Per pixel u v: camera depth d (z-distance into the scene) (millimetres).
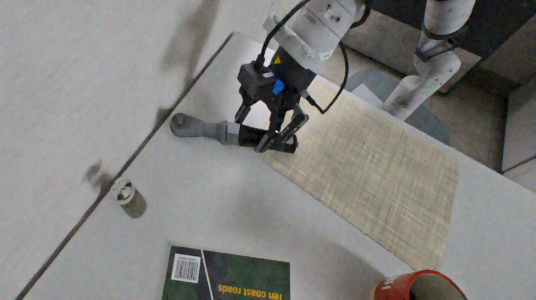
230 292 376
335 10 330
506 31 1139
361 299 379
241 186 453
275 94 406
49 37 259
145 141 504
